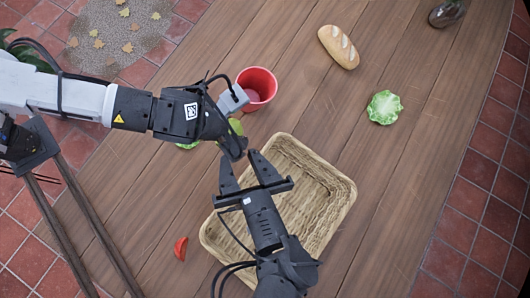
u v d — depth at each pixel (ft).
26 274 4.233
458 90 2.452
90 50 5.358
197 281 2.004
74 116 1.075
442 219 4.503
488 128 4.957
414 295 4.185
